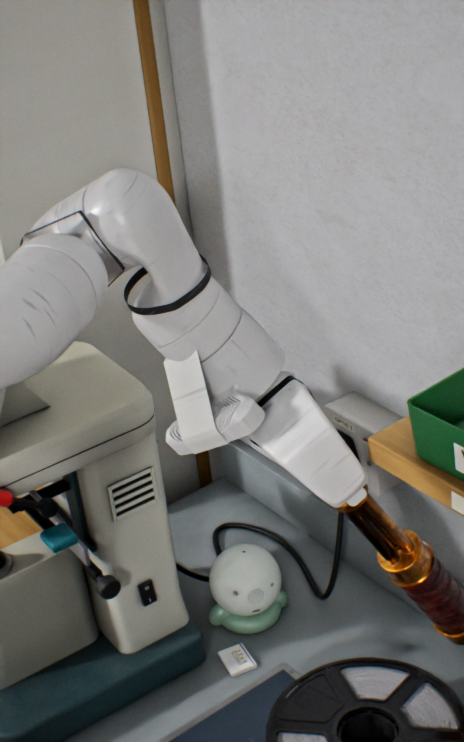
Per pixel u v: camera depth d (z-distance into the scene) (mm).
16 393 1223
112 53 1409
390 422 1363
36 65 1357
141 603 1370
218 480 1731
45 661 1377
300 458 937
